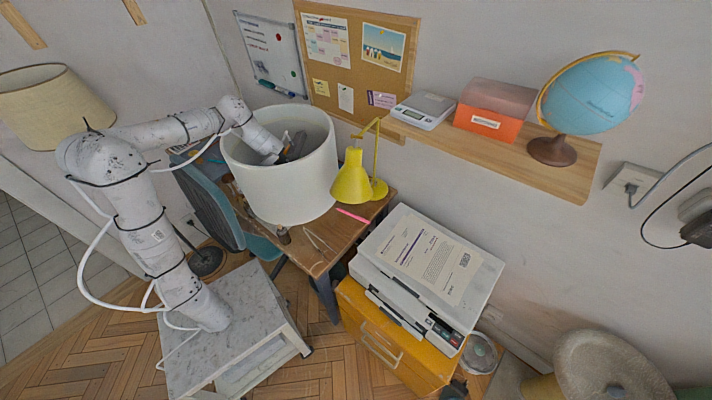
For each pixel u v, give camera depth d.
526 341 1.193
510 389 1.186
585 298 0.841
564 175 0.503
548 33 0.518
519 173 0.511
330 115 1.095
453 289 0.795
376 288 0.905
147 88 1.206
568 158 0.515
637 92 0.394
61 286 1.630
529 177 0.503
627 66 0.393
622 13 0.443
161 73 1.223
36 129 0.814
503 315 1.187
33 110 0.786
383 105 0.882
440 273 0.831
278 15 0.966
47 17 0.902
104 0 0.986
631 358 0.779
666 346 0.760
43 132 0.824
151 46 1.151
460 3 0.582
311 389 1.231
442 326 0.762
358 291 0.948
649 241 0.624
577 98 0.417
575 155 0.522
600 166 0.596
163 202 1.498
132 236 0.525
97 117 0.911
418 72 0.744
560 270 0.838
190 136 0.594
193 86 1.353
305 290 1.560
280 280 1.609
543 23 0.514
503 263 0.849
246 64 1.316
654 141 0.513
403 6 0.663
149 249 0.557
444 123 0.641
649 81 0.470
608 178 0.597
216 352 0.857
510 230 0.871
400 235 0.935
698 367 0.736
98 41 1.020
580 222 0.703
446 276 0.824
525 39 0.546
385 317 0.883
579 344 0.818
